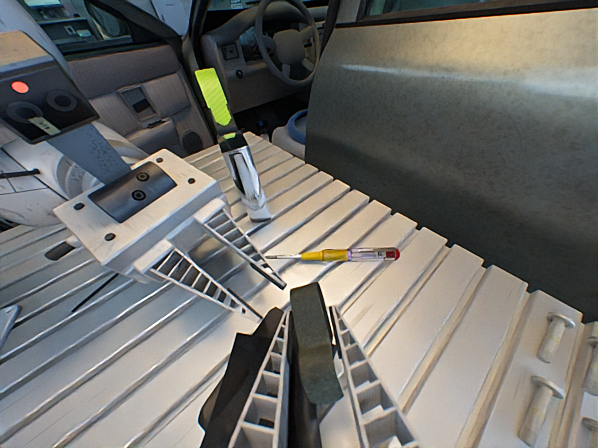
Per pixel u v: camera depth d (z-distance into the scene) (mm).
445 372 168
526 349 173
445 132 287
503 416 148
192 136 1154
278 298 223
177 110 1031
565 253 243
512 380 161
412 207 372
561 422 150
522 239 269
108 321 222
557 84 210
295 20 1127
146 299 238
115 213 135
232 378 164
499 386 160
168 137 1005
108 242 130
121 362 194
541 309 193
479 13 251
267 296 226
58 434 163
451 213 324
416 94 301
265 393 92
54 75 107
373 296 215
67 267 279
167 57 914
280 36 978
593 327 181
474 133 264
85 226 137
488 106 249
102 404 173
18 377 193
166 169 172
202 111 1213
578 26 201
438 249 247
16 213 162
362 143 395
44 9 2616
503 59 236
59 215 142
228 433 143
